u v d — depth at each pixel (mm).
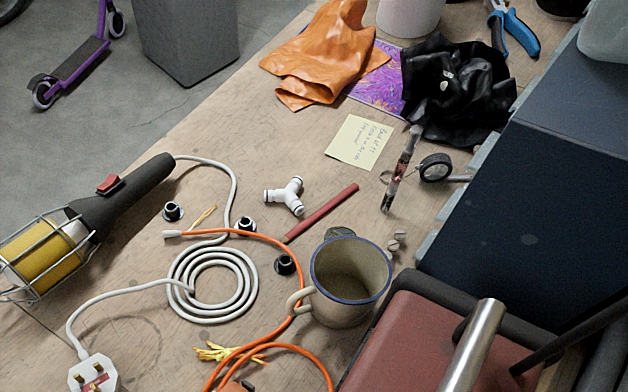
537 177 358
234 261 565
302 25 808
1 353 516
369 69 739
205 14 1906
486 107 649
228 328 524
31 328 530
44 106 2032
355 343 511
